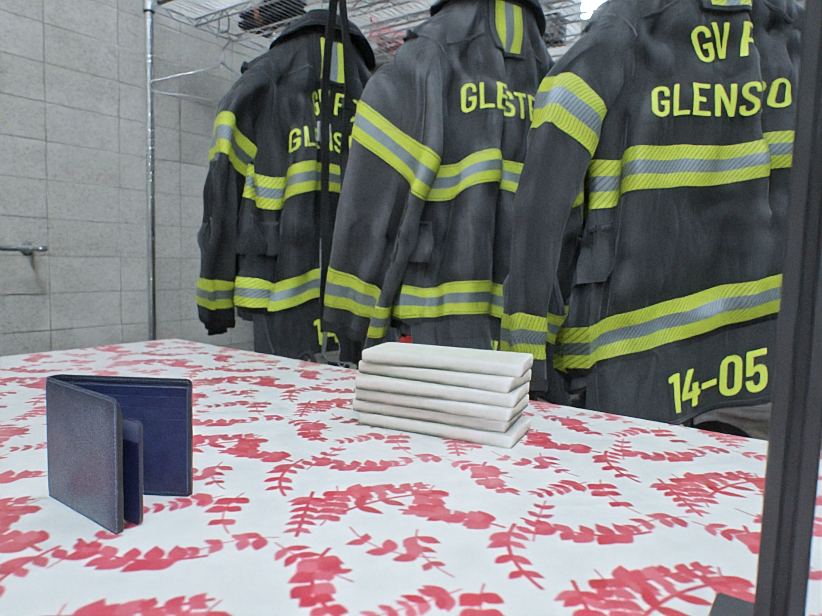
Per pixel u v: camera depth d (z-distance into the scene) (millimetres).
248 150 1492
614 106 1050
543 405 775
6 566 349
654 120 1030
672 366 1062
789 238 263
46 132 1751
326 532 404
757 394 1050
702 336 1075
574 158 1006
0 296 1686
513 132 1311
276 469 518
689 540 408
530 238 1019
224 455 549
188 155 2133
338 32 1585
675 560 380
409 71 1219
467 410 602
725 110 1049
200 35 2136
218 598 323
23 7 1677
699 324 1072
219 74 2212
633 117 1044
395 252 1190
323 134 1428
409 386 625
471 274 1254
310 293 1574
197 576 344
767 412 4279
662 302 1076
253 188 1514
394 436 623
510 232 1314
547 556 380
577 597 335
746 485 514
